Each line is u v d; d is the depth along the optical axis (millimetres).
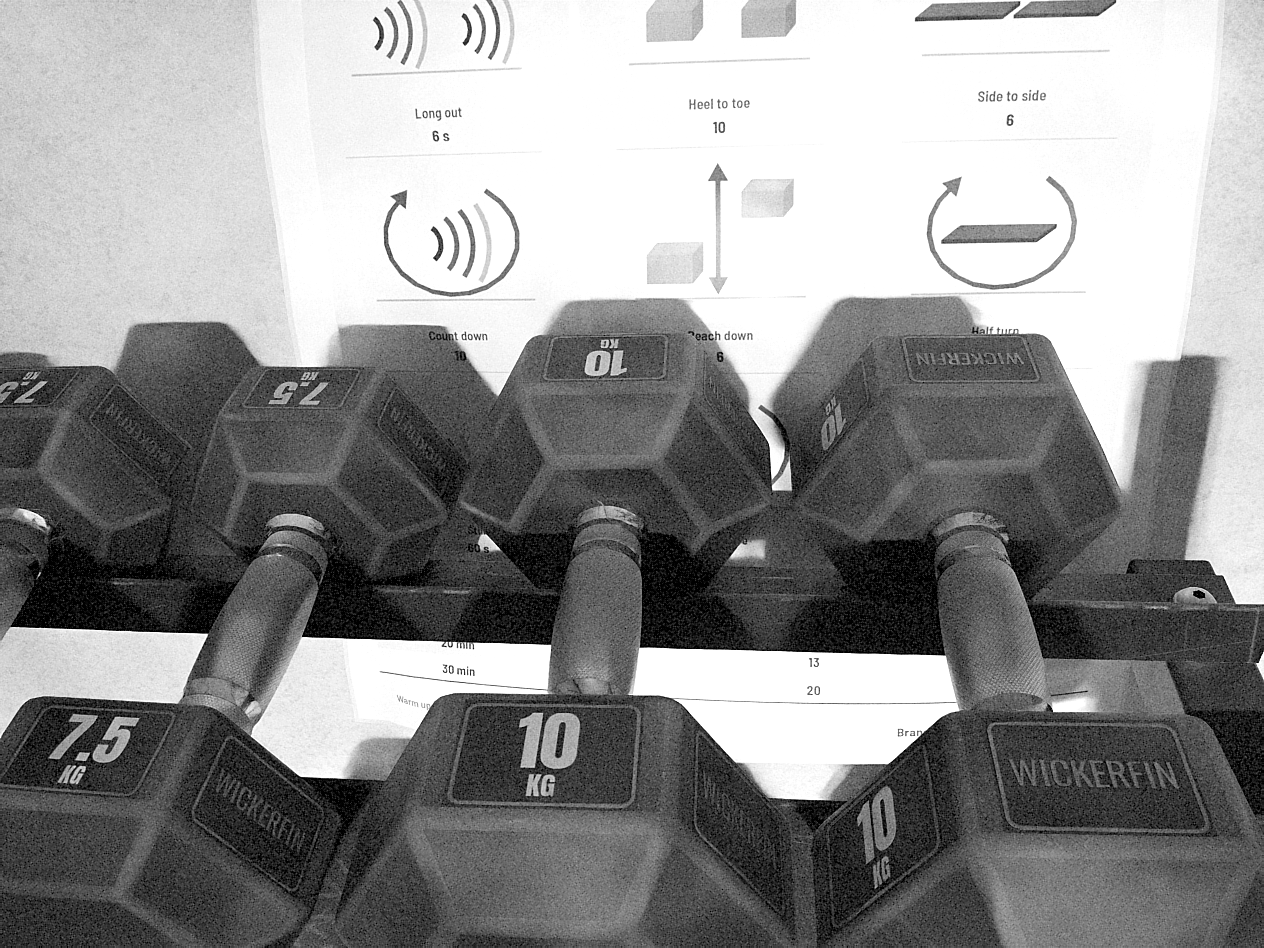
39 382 512
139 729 343
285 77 610
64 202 669
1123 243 598
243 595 447
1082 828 281
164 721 345
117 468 508
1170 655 487
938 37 573
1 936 344
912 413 442
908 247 610
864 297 618
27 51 640
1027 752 301
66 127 653
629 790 299
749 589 537
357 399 484
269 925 344
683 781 306
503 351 652
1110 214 596
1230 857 274
